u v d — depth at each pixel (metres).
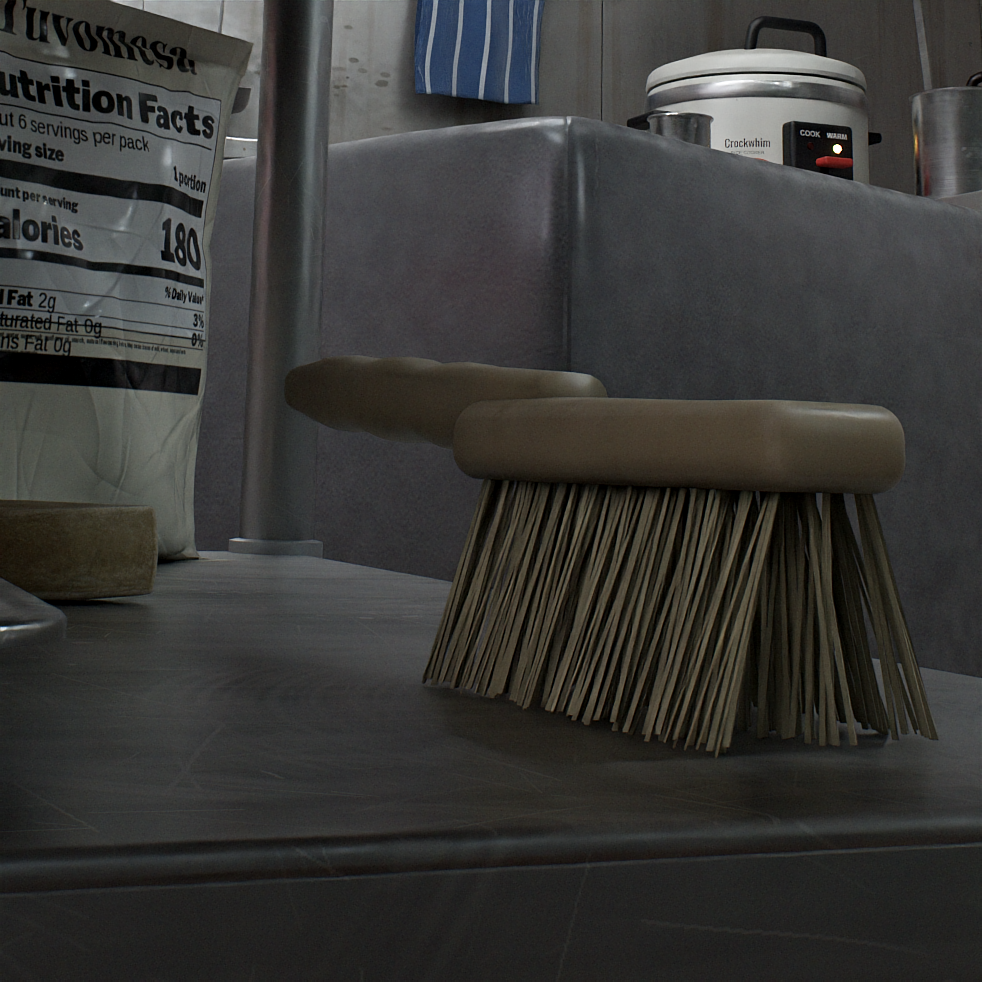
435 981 0.238
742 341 1.283
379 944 0.236
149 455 0.811
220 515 1.340
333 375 0.500
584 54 3.212
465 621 0.399
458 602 0.405
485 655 0.389
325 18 0.999
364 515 1.239
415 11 3.113
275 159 0.976
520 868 0.245
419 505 1.206
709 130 2.494
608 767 0.299
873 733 0.348
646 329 1.209
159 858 0.229
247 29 3.000
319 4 0.997
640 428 0.356
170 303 0.842
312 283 0.967
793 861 0.259
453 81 3.043
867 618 1.351
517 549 0.395
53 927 0.223
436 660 0.401
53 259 0.783
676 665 0.331
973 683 0.437
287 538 0.934
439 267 1.237
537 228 1.189
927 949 0.264
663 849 0.253
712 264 1.273
